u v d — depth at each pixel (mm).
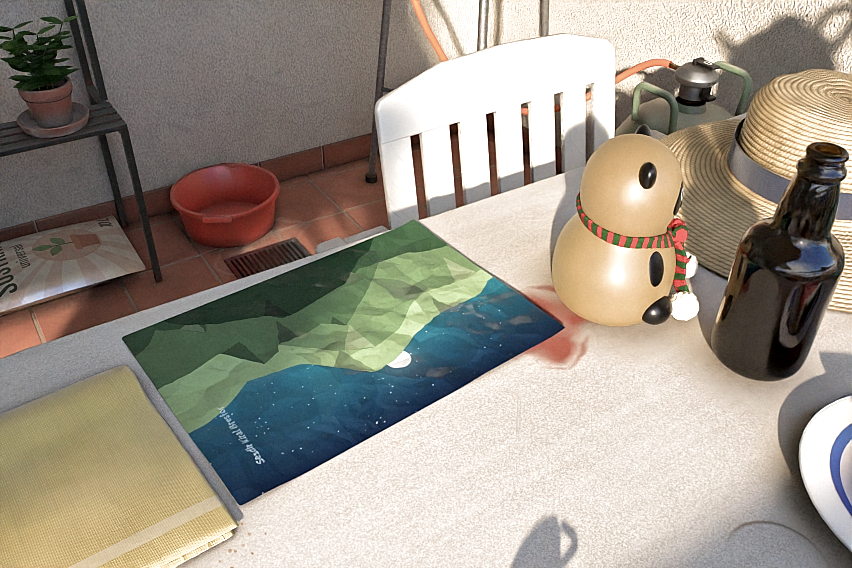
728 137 893
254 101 2161
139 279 1933
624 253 614
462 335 638
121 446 531
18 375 594
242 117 2166
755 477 528
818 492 497
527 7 2300
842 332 653
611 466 533
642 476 527
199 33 1980
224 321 650
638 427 563
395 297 680
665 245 622
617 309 627
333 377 598
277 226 2139
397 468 529
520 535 488
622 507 506
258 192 2199
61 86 1594
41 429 537
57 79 1592
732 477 528
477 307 668
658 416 572
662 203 588
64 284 1815
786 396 591
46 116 1613
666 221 603
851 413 554
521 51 981
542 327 647
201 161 2167
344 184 2333
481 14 1687
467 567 469
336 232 2120
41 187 1961
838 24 1541
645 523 496
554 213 799
